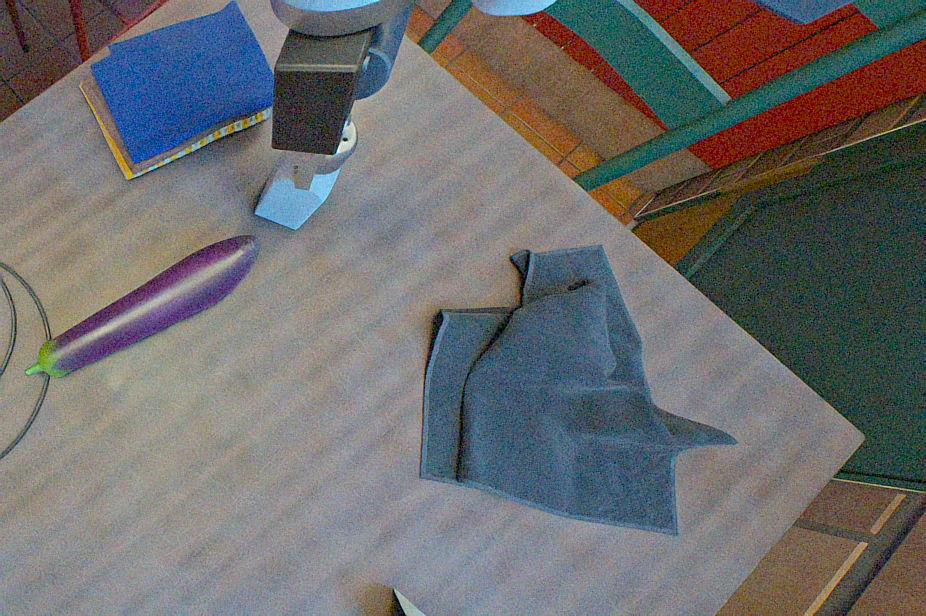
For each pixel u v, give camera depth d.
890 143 0.721
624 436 0.275
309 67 0.157
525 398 0.303
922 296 0.512
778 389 0.305
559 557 0.286
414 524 0.291
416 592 0.283
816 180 0.774
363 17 0.147
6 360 0.314
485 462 0.292
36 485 0.300
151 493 0.298
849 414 0.461
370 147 0.349
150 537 0.292
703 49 0.881
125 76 0.346
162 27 0.375
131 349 0.318
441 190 0.340
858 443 0.297
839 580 0.365
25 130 0.357
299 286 0.326
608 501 0.291
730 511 0.290
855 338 0.527
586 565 0.284
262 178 0.345
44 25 1.269
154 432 0.306
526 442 0.295
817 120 0.827
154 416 0.308
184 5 0.380
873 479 0.400
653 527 0.287
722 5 0.824
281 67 0.162
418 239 0.332
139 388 0.313
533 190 0.339
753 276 0.714
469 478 0.285
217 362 0.315
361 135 0.351
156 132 0.334
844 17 0.733
